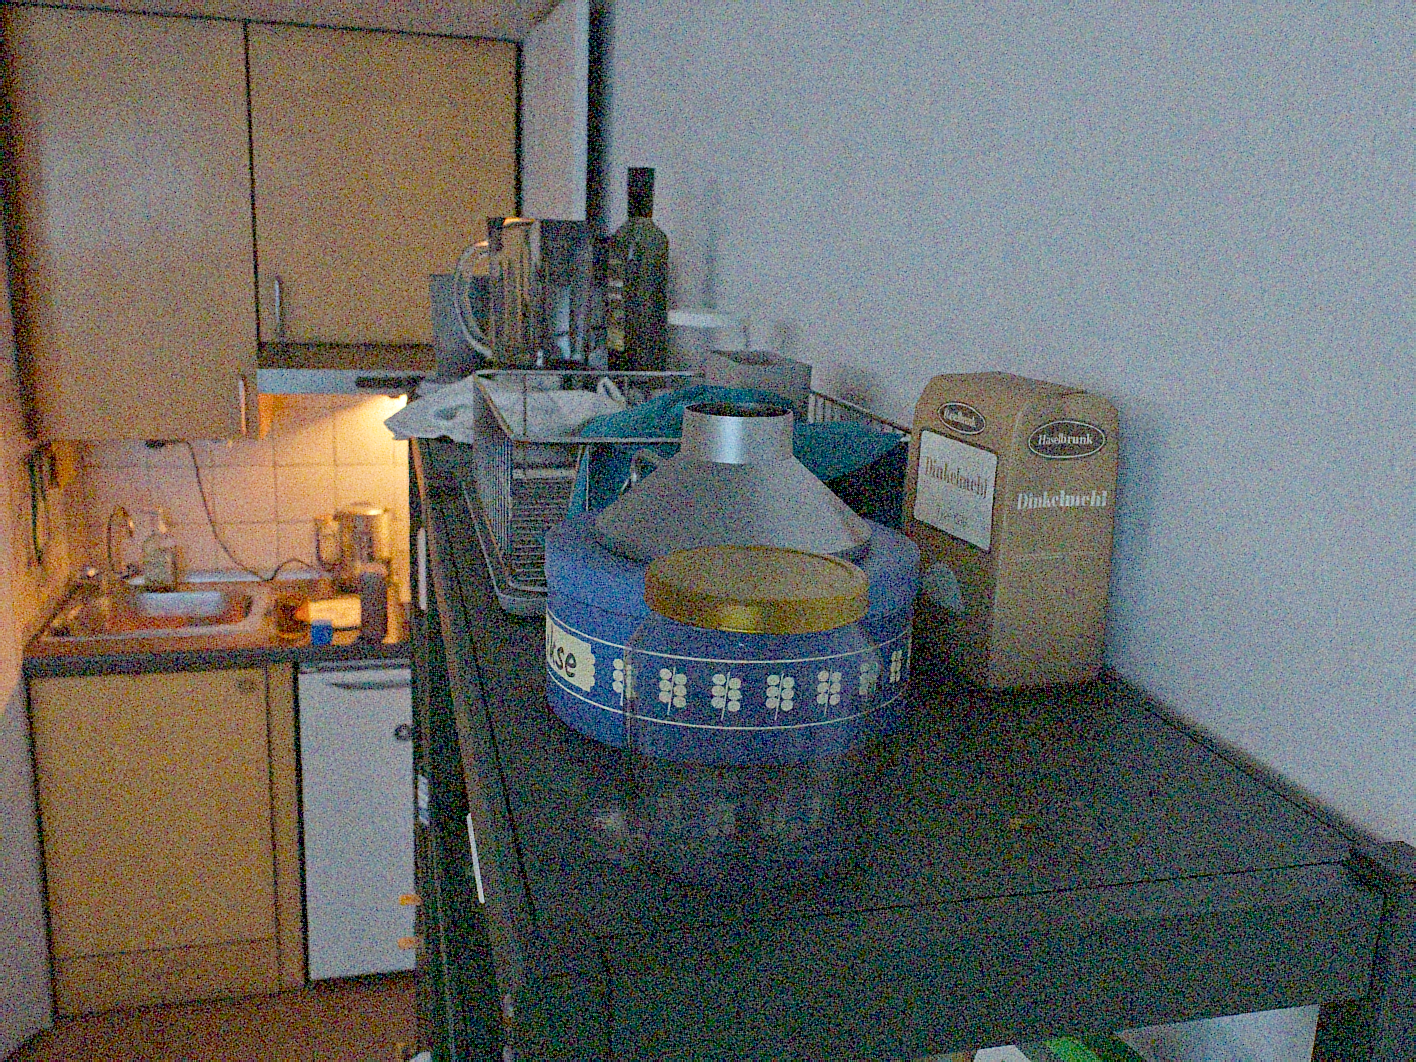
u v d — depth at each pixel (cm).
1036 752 60.9
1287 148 59.0
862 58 110.0
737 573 48.2
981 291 89.2
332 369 286.9
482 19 266.7
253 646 286.1
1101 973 46.1
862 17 109.9
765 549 52.0
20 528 283.3
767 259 138.0
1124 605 72.8
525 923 44.3
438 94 292.2
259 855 298.3
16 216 278.2
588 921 43.1
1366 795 55.1
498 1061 85.5
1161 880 49.2
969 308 91.1
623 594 57.4
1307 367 58.0
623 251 152.9
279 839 300.1
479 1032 88.4
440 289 175.5
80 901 290.2
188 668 286.4
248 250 289.6
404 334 302.4
